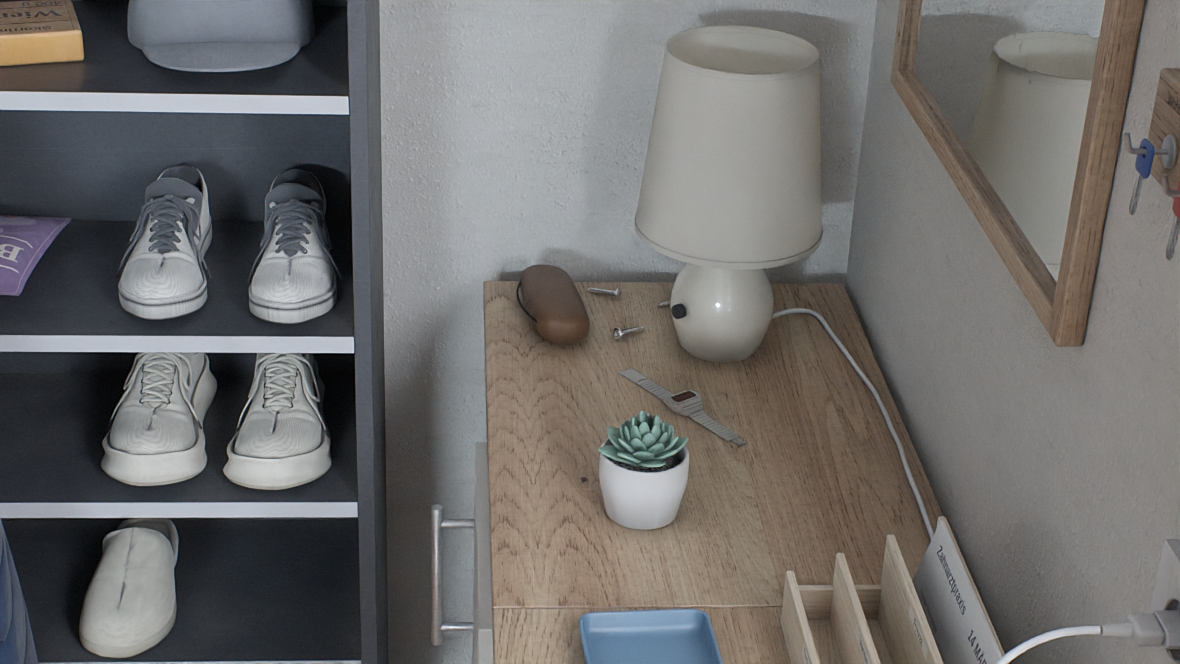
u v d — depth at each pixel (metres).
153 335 1.864
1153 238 1.252
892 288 1.995
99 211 2.109
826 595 1.547
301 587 2.185
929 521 1.710
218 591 2.171
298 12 1.865
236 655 2.064
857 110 2.133
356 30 1.731
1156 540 1.244
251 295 1.896
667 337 2.035
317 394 2.047
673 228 1.882
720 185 1.843
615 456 1.664
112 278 1.978
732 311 1.946
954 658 1.418
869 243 2.106
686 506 1.726
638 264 2.206
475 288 2.207
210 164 2.091
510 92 2.097
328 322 1.905
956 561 1.459
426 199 2.151
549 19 2.060
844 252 2.216
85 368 2.199
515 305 2.092
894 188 1.988
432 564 1.876
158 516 1.959
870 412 1.901
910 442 1.849
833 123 2.139
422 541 2.368
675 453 1.710
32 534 2.263
